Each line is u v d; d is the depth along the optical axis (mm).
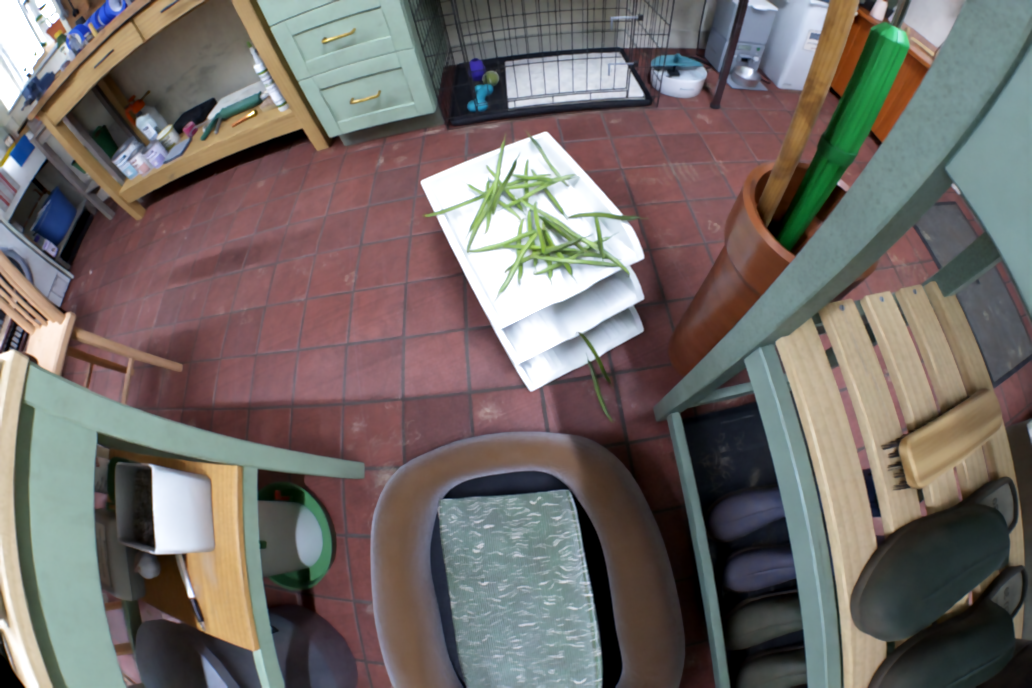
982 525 160
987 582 167
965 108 93
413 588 506
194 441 308
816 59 242
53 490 99
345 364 837
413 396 801
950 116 102
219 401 778
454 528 579
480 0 1237
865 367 301
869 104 284
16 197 581
